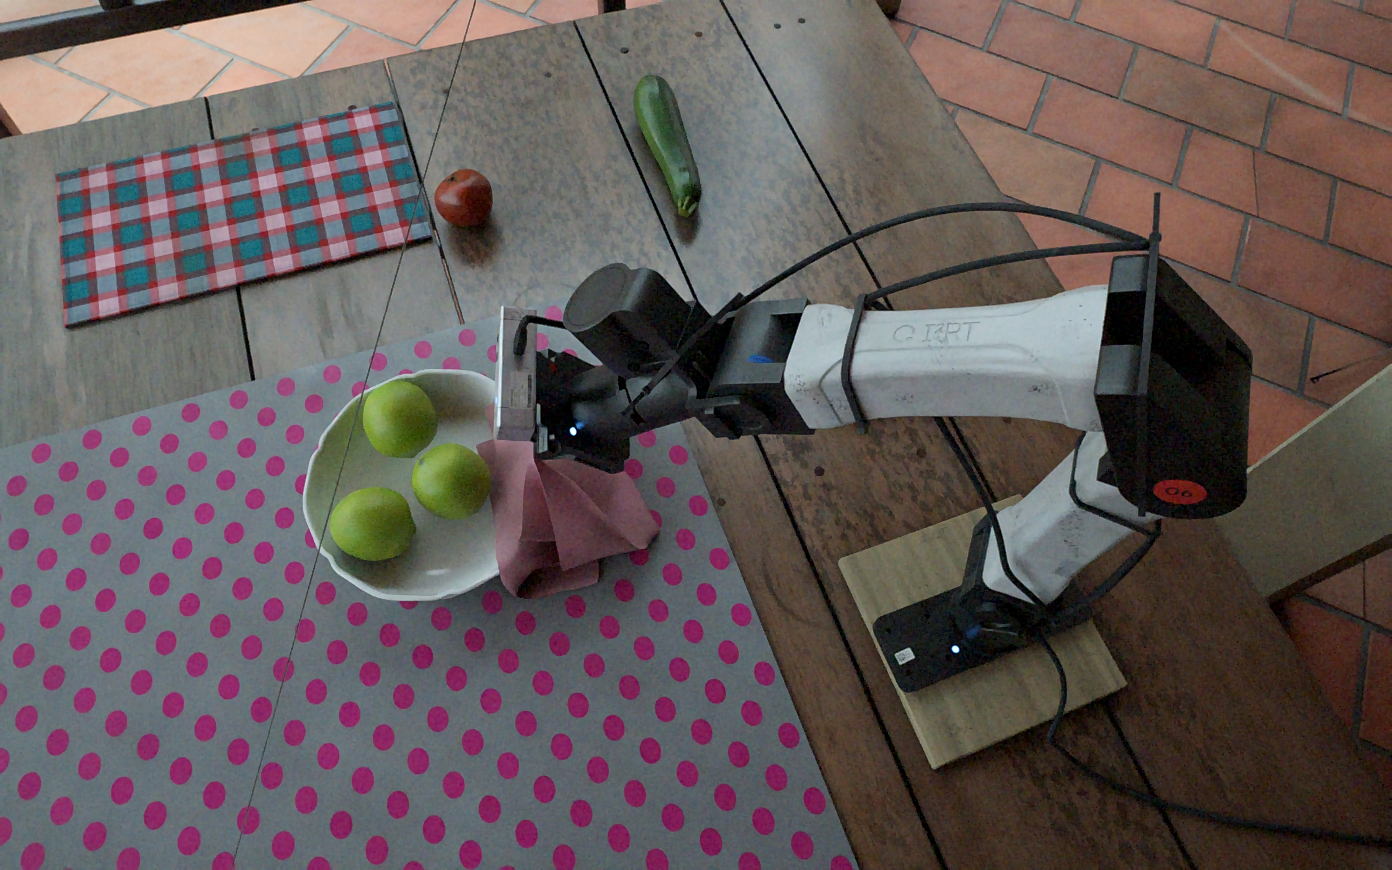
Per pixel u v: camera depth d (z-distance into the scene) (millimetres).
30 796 749
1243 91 2370
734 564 874
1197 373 497
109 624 817
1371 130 2330
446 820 759
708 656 833
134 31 1418
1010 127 2268
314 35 2286
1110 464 522
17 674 793
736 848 761
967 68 2352
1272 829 787
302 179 1056
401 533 809
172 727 780
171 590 834
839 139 1134
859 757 801
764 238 1057
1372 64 2447
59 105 2139
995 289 1041
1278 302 2063
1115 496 543
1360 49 2472
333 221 1030
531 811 765
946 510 913
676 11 1226
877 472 929
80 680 793
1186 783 804
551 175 1083
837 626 862
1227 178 2226
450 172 1078
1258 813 796
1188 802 797
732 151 1116
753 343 588
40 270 987
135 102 2159
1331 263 2120
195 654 809
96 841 737
